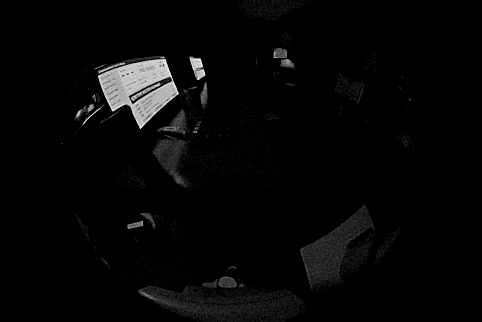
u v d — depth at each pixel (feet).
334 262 0.411
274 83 10.163
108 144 0.874
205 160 0.874
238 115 1.439
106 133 0.365
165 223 0.697
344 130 3.220
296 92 5.923
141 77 0.969
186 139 1.091
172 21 4.983
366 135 1.958
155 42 7.314
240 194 0.737
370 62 1.519
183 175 0.762
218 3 3.881
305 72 5.065
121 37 2.607
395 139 0.992
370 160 1.824
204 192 0.678
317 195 3.252
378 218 1.043
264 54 10.438
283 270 0.451
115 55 4.835
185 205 0.843
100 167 0.687
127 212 0.698
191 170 0.798
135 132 0.544
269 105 9.170
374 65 1.395
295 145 5.284
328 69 3.166
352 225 0.633
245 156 0.897
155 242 0.498
